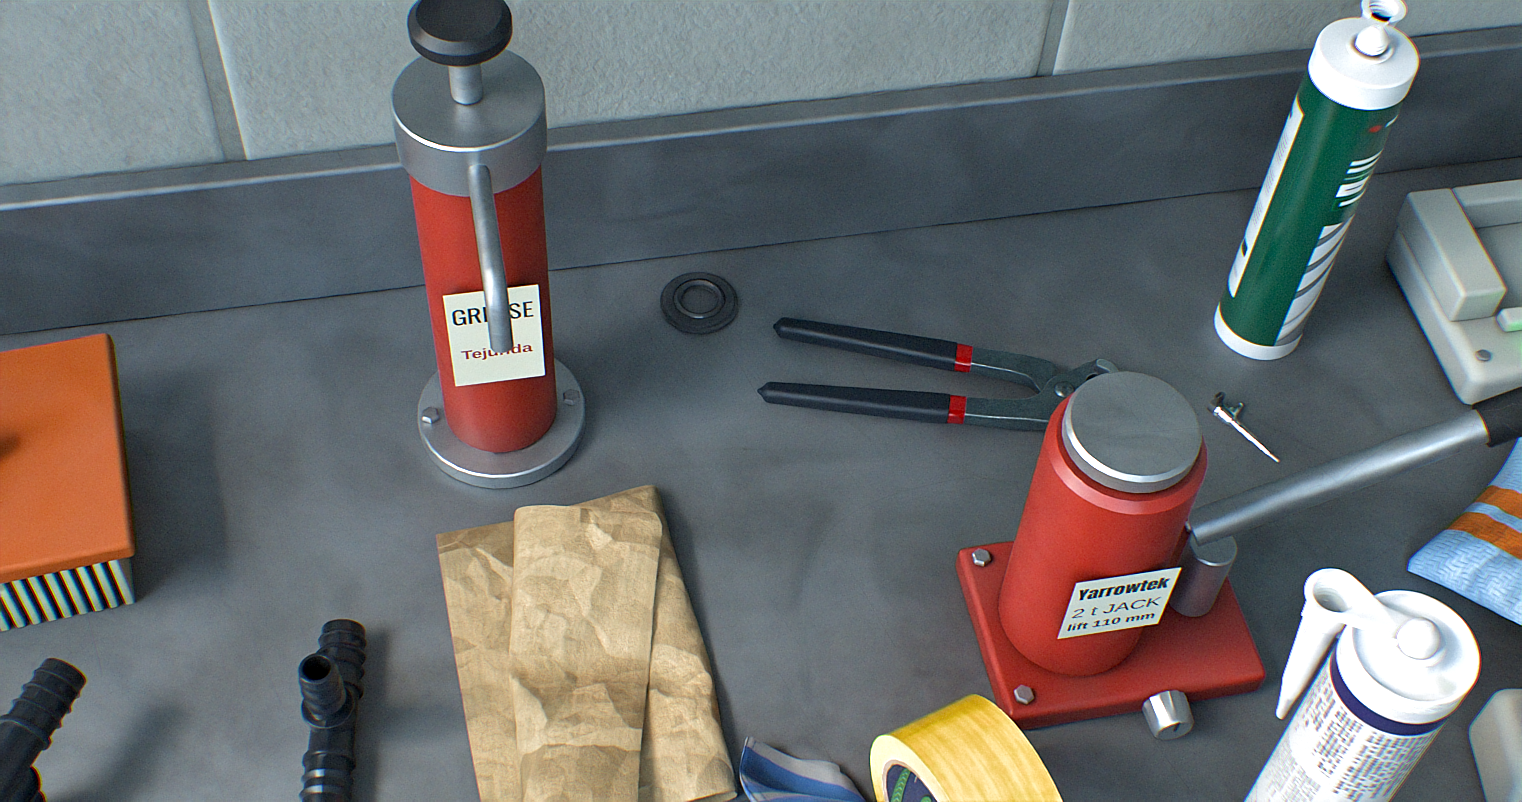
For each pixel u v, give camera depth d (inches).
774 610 37.82
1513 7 43.45
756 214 42.66
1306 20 42.39
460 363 36.54
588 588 36.98
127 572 36.94
